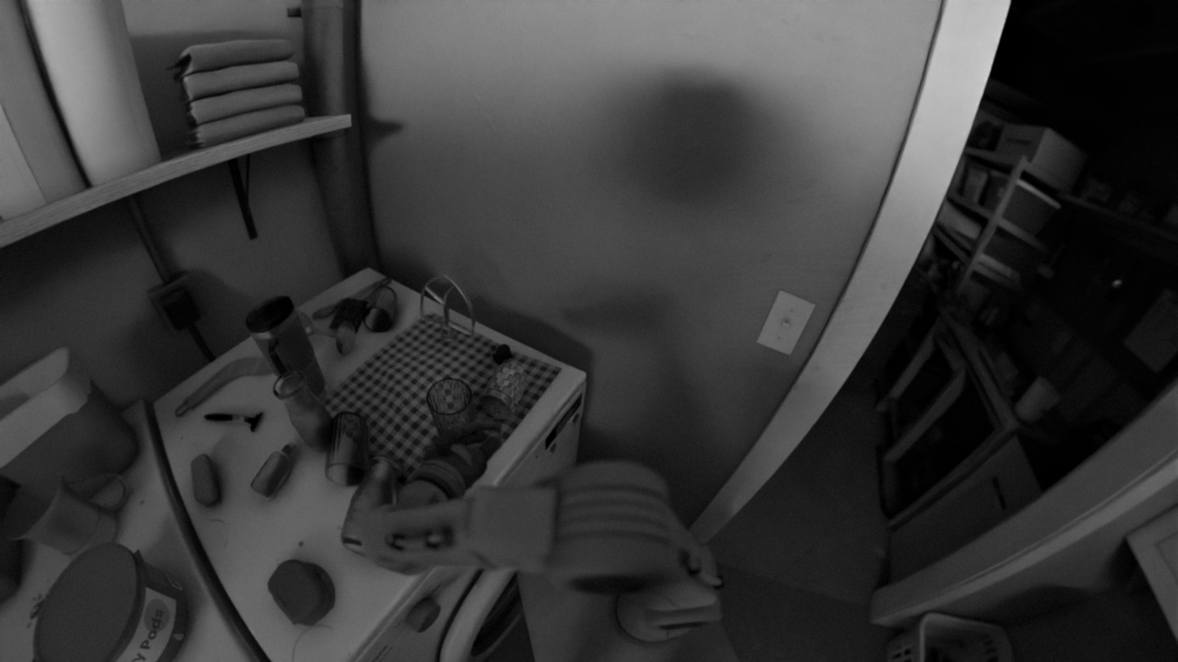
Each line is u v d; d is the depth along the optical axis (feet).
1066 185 2.933
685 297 2.138
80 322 0.911
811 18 1.068
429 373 2.036
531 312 2.796
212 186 1.614
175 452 1.102
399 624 1.041
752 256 1.822
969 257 4.575
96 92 0.467
